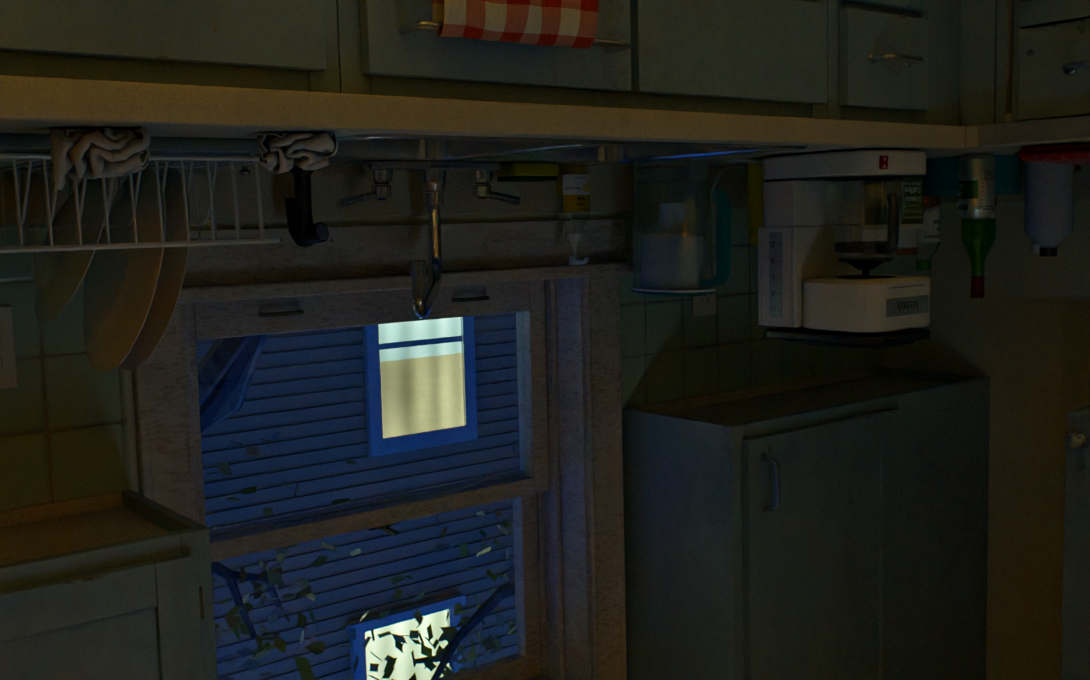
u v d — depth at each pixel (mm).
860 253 2106
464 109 1337
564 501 2370
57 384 1664
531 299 2326
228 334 1929
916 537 2526
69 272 1333
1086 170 2438
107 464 1716
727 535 2158
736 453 2140
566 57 1452
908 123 1883
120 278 1368
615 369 2326
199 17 1155
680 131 1557
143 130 1141
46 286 1363
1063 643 2250
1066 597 2237
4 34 1044
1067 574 2231
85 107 1073
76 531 1592
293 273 1872
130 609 1428
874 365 2891
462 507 2253
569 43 1388
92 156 1129
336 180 1903
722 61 1629
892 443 2414
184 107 1131
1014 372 2627
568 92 1483
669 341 2434
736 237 2543
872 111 1884
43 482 1661
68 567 1397
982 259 2567
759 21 1671
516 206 2138
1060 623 2591
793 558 2246
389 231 1979
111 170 1150
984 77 1996
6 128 1132
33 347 1640
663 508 2290
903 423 2468
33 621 1357
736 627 2172
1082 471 2190
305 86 1254
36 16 1060
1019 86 1926
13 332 1617
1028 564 2639
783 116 1747
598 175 2259
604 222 2284
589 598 2342
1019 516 2647
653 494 2309
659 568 2314
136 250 1361
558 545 2385
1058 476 2565
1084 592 2208
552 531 2391
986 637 2740
